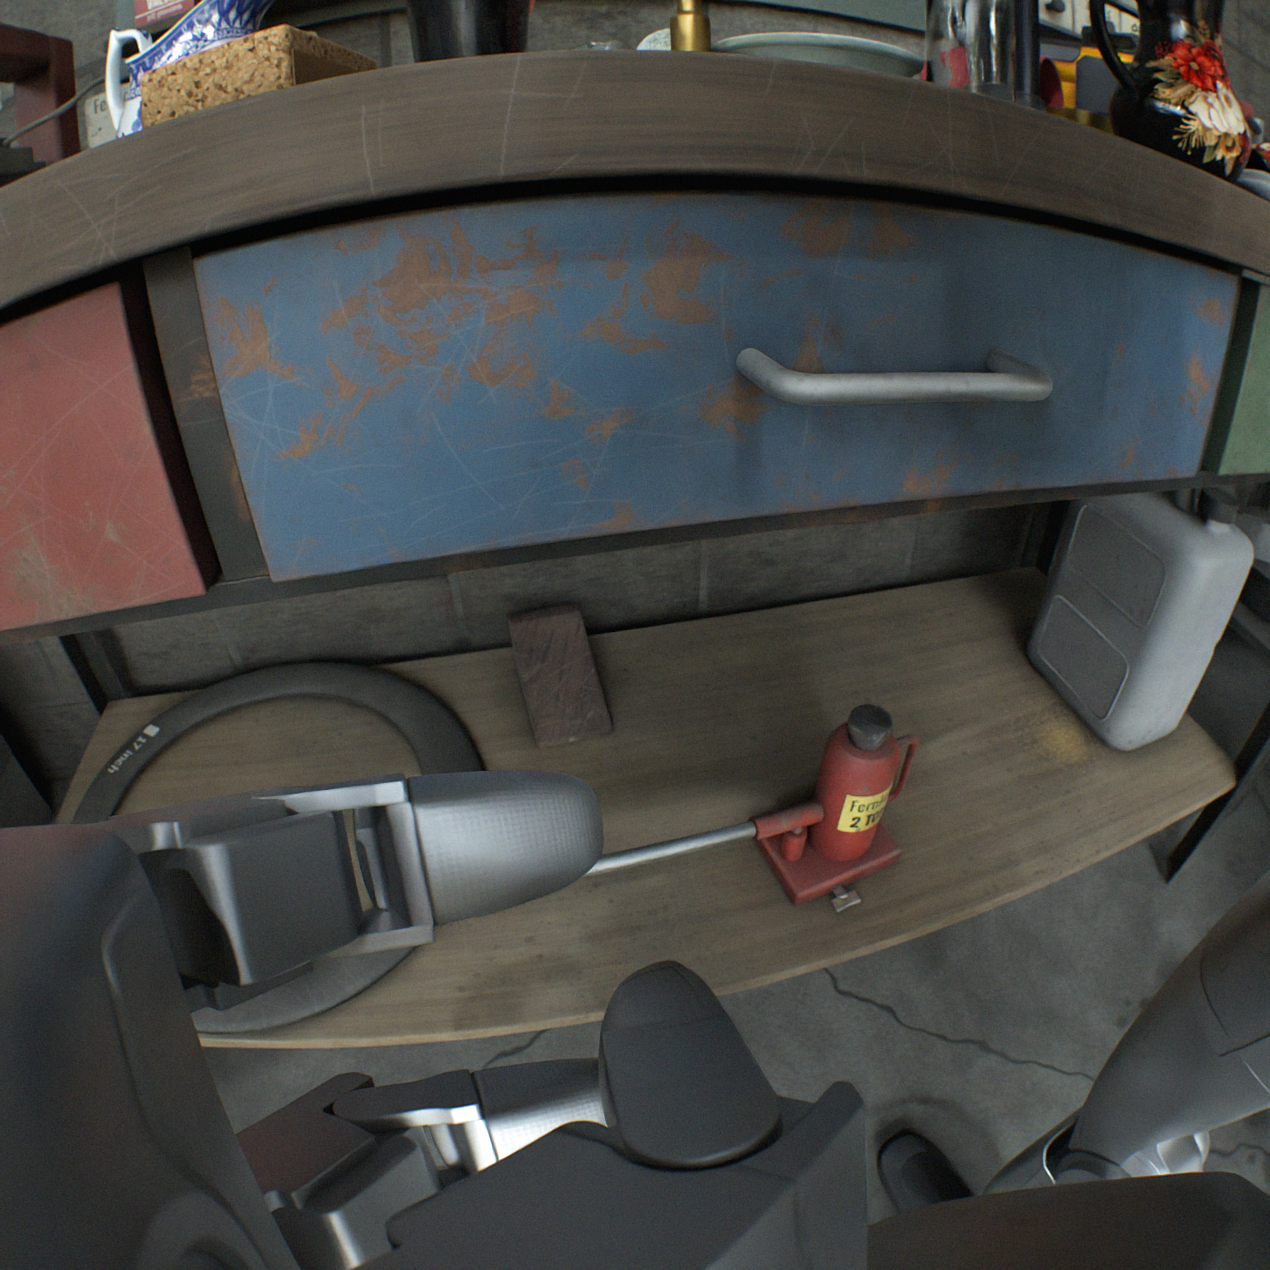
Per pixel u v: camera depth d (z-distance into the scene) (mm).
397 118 155
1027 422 270
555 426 235
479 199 655
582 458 243
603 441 241
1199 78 222
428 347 210
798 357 237
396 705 851
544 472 243
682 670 918
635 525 262
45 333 171
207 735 824
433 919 100
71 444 194
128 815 82
